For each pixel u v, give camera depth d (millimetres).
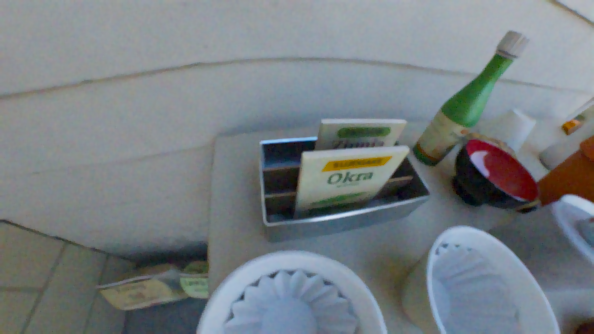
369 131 141
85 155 251
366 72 273
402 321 138
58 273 420
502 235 141
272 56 220
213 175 230
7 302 293
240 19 177
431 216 212
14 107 166
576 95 480
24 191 270
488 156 232
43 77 152
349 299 104
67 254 460
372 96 313
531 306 91
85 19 132
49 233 407
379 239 191
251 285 110
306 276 113
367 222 183
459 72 295
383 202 218
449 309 135
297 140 205
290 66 243
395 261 175
